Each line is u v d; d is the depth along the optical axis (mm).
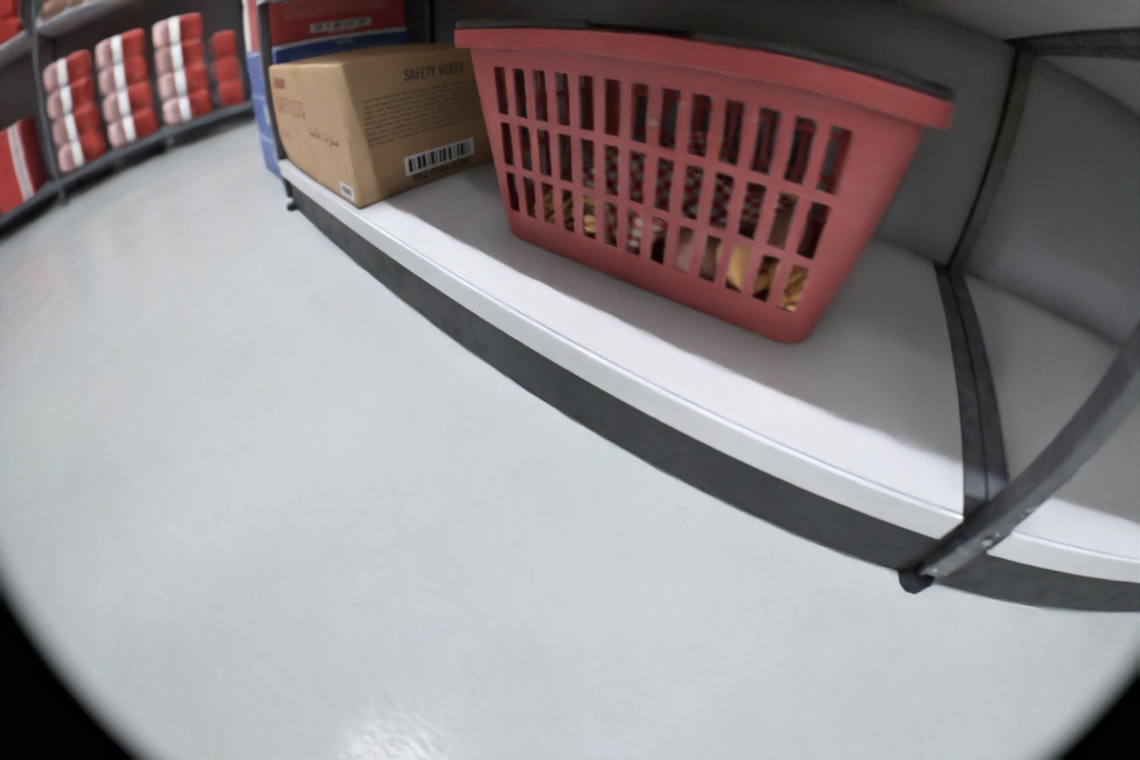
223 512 229
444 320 478
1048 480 123
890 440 238
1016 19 209
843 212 246
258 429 320
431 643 192
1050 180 333
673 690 174
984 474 198
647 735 143
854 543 248
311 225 705
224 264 563
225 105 1388
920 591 200
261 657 133
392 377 418
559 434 378
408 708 141
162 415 287
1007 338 329
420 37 983
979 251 436
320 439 331
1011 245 400
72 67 607
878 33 422
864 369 304
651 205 336
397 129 517
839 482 221
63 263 457
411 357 448
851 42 450
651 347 326
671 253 350
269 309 484
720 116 263
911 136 201
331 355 431
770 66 216
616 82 569
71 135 704
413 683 160
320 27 723
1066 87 274
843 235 254
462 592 234
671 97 534
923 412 257
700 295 356
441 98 560
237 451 290
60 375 242
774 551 271
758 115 248
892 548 226
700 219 316
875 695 135
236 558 198
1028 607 136
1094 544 93
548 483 330
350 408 371
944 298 403
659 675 185
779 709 148
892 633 180
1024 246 386
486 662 187
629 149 319
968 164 411
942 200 452
